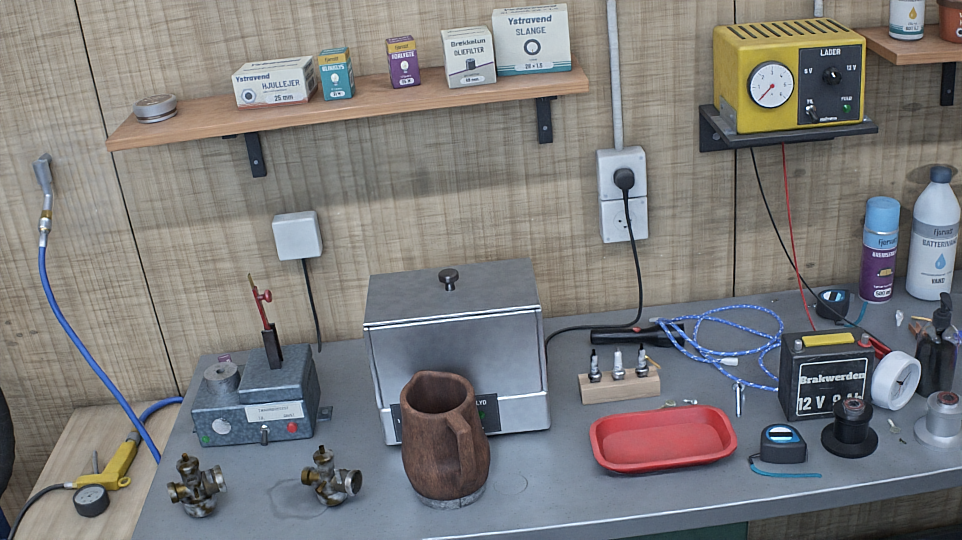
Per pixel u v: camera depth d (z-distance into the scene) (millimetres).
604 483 1415
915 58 1468
